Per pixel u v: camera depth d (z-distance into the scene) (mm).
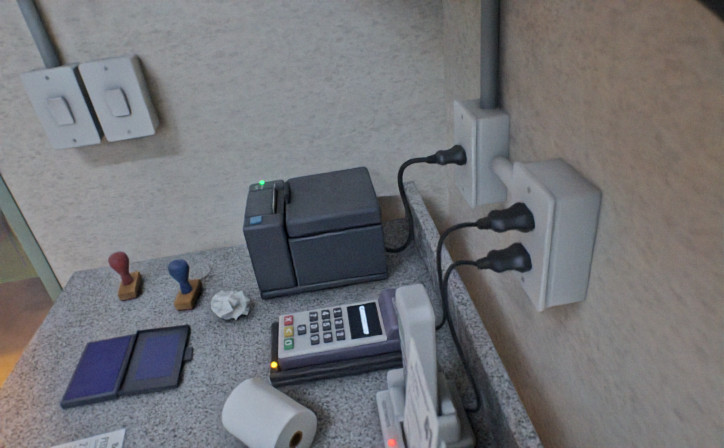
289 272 725
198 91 795
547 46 450
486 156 586
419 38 787
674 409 350
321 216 687
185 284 755
